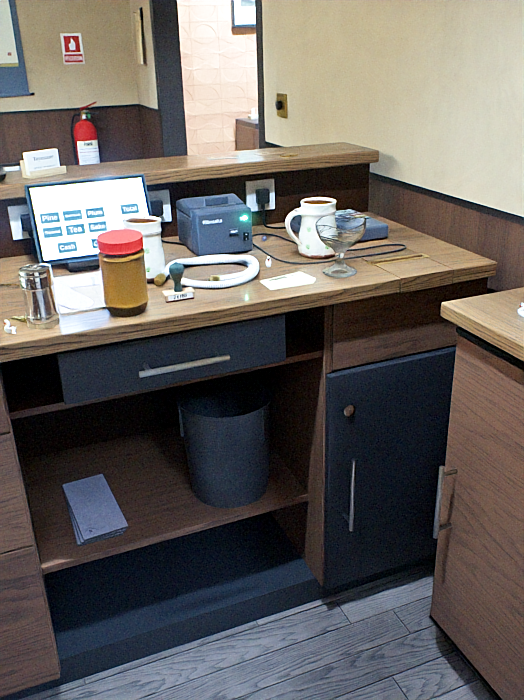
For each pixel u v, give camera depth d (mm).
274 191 1933
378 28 1941
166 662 1684
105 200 1633
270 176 1912
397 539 1804
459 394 1386
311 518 1771
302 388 1671
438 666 1652
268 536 1979
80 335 1267
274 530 2002
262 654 1698
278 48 2560
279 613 1818
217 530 2009
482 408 1325
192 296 1404
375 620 1787
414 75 1826
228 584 1808
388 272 1532
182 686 1620
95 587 1812
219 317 1361
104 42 4532
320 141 2383
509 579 1342
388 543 1797
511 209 1580
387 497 1733
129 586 1812
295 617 1804
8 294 1465
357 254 1664
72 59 4494
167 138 4324
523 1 1438
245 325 1395
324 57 2253
